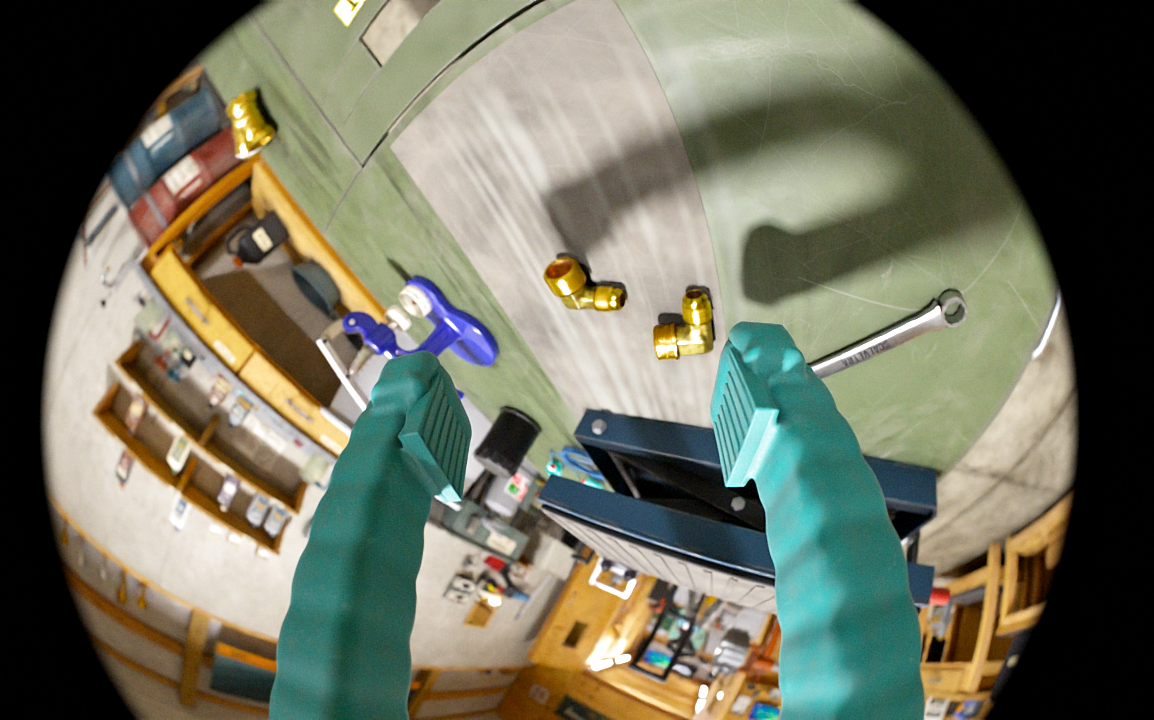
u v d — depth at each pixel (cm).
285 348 131.2
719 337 19.7
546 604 388.2
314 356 147.1
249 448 119.7
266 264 108.5
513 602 331.0
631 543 26.2
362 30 5.5
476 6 5.2
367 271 33.7
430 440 9.4
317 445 113.8
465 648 276.5
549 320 27.4
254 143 12.3
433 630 241.4
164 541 67.4
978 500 43.3
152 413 64.9
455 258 25.4
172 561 69.8
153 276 35.5
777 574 6.6
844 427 6.6
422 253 26.5
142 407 54.0
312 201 24.2
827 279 11.7
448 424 11.1
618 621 629.0
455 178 17.3
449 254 25.2
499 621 315.6
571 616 367.0
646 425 32.6
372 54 7.8
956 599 57.1
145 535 55.6
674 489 45.0
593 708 319.1
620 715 298.9
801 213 9.9
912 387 11.9
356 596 5.5
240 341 77.4
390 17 20.7
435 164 16.5
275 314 121.7
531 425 48.8
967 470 43.9
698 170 11.2
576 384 34.5
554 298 24.6
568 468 62.4
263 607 120.2
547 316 27.0
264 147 16.2
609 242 17.7
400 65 8.9
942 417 11.0
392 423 9.7
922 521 14.0
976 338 6.0
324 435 115.0
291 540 142.7
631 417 34.1
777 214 10.8
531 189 16.4
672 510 25.8
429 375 10.6
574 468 60.5
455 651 265.2
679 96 8.1
